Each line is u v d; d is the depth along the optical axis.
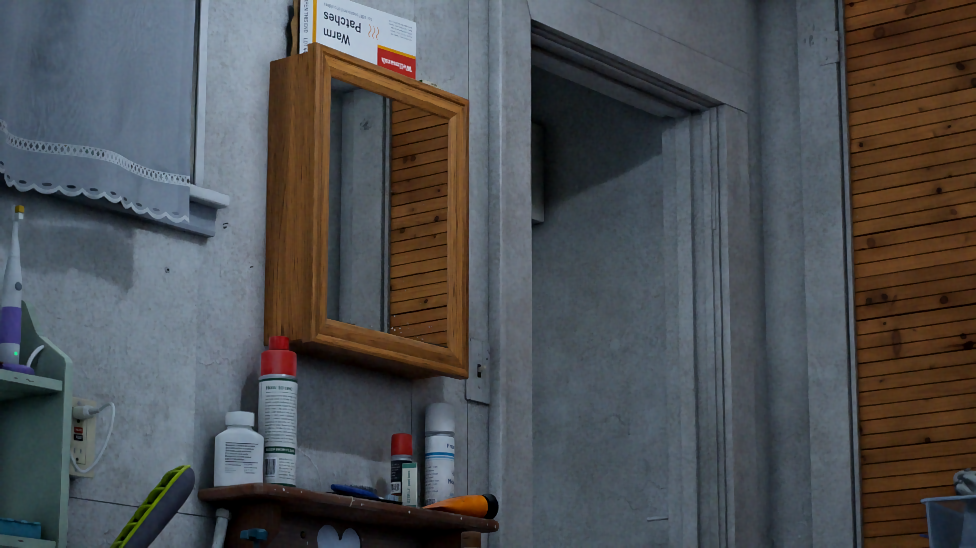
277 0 3.991
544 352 5.357
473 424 4.253
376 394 4.051
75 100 3.469
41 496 3.299
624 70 4.832
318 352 3.900
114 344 3.583
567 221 5.384
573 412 5.276
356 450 3.990
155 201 3.581
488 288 4.345
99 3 3.529
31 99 3.453
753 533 4.915
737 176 5.065
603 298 5.282
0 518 3.198
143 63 3.603
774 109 5.199
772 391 5.072
